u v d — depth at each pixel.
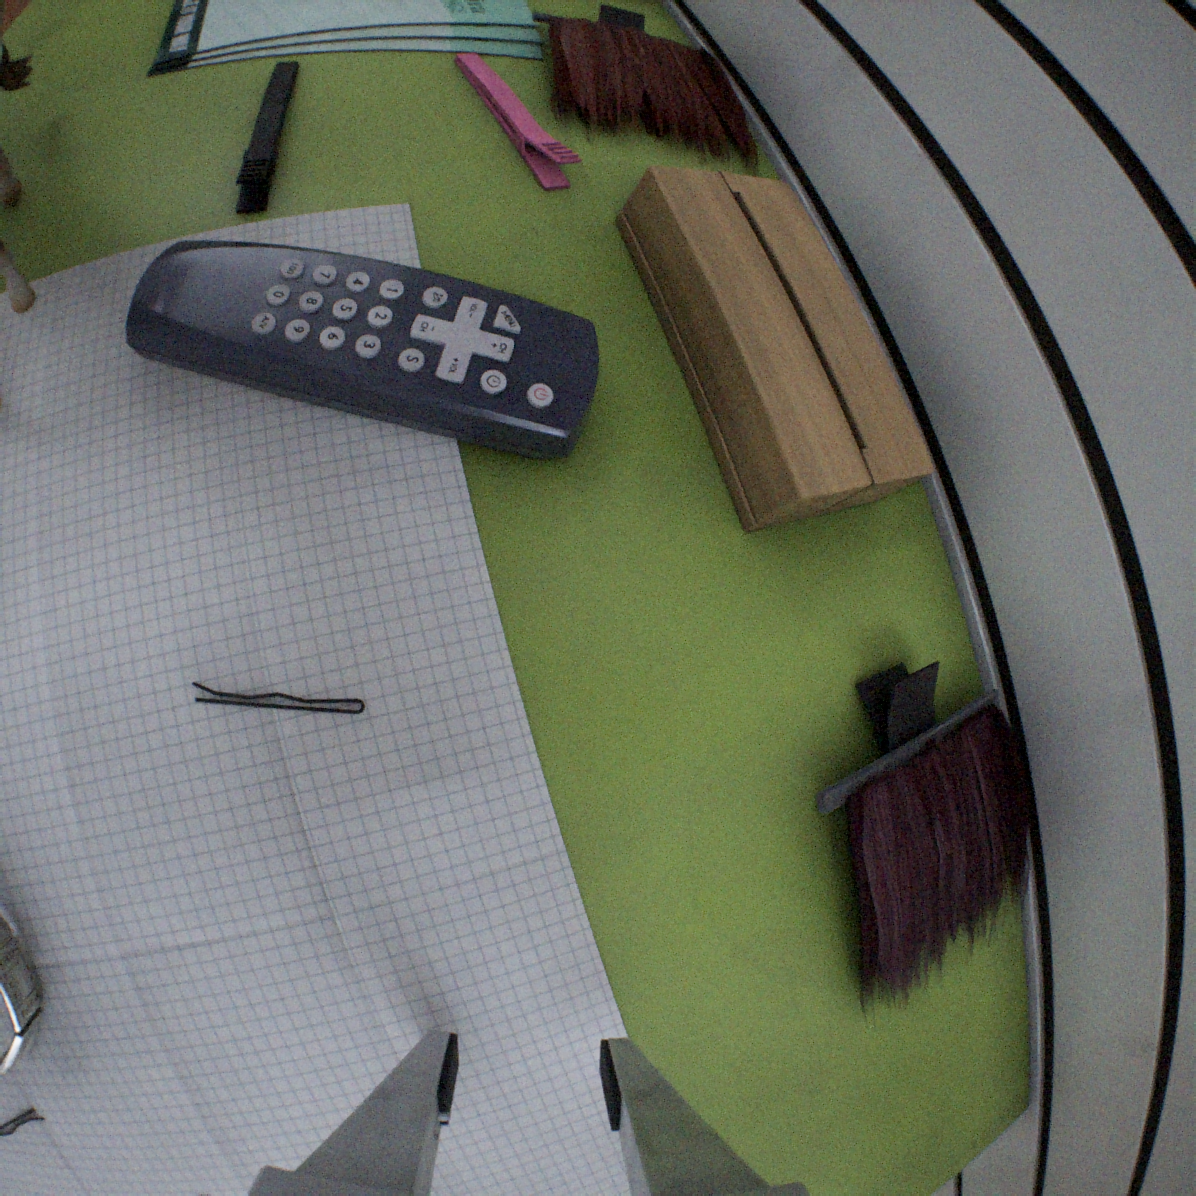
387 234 0.206
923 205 0.230
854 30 0.213
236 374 0.167
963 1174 0.286
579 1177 0.163
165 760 0.151
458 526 0.196
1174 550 0.174
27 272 0.150
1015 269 0.213
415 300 0.182
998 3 0.151
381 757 0.174
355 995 0.156
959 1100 0.223
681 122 0.259
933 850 0.214
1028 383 0.216
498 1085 0.163
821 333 0.221
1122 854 0.206
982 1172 0.270
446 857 0.175
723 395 0.220
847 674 0.238
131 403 0.163
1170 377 0.159
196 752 0.155
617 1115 0.128
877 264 0.265
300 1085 0.142
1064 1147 0.214
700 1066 0.187
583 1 0.286
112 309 0.163
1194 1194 0.117
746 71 0.286
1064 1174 0.208
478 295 0.190
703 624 0.220
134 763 0.147
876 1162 0.202
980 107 0.182
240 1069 0.137
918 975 0.213
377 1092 0.117
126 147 0.170
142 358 0.166
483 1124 0.158
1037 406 0.215
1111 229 0.158
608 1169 0.167
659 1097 0.127
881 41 0.205
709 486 0.232
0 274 0.144
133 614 0.154
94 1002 0.124
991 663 0.265
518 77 0.248
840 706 0.234
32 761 0.133
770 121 0.303
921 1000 0.224
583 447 0.217
